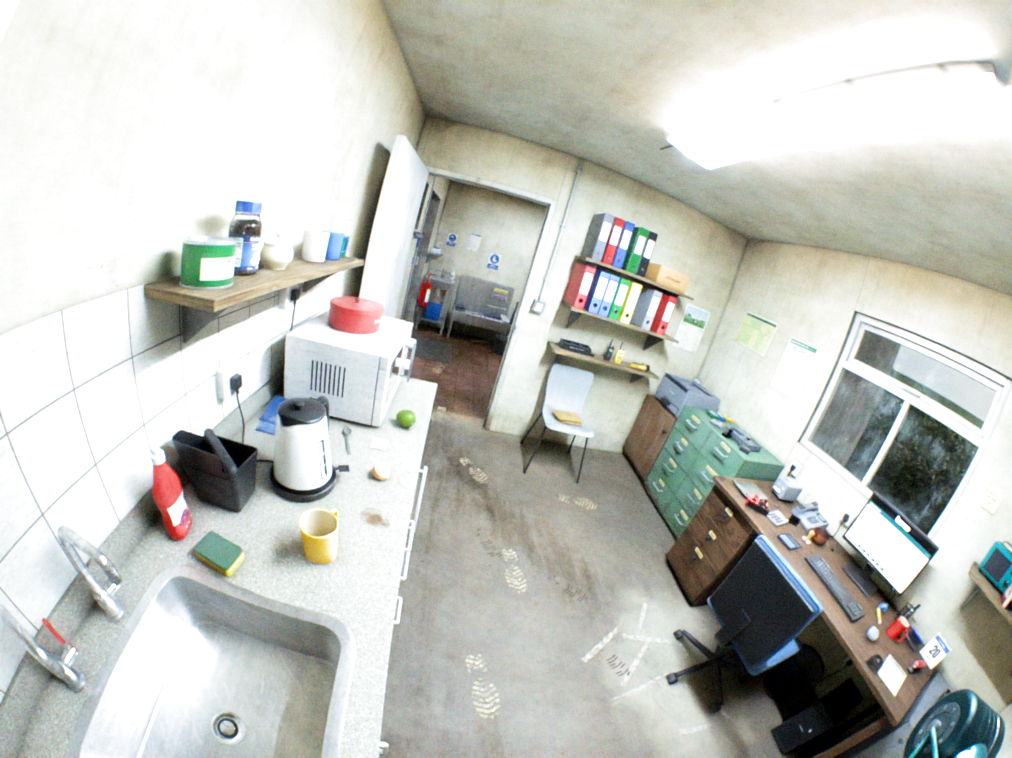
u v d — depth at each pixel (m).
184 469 0.608
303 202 0.969
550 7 0.716
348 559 0.643
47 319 0.205
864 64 0.333
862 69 0.354
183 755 0.190
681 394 2.720
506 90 1.474
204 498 0.598
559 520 2.261
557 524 2.217
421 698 0.980
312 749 0.338
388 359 1.035
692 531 1.881
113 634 0.238
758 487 1.802
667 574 1.942
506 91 1.487
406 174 1.678
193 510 0.568
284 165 0.769
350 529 0.720
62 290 0.228
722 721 0.948
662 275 2.495
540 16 0.778
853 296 1.552
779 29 0.424
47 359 0.215
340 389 1.058
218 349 0.718
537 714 1.007
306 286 1.169
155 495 0.431
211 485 0.577
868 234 1.185
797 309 2.051
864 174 0.778
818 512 1.502
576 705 1.065
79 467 0.287
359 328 1.131
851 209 1.092
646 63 0.889
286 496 0.720
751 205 1.843
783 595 0.862
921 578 0.731
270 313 0.967
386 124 1.436
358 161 1.298
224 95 0.416
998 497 0.432
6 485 0.126
